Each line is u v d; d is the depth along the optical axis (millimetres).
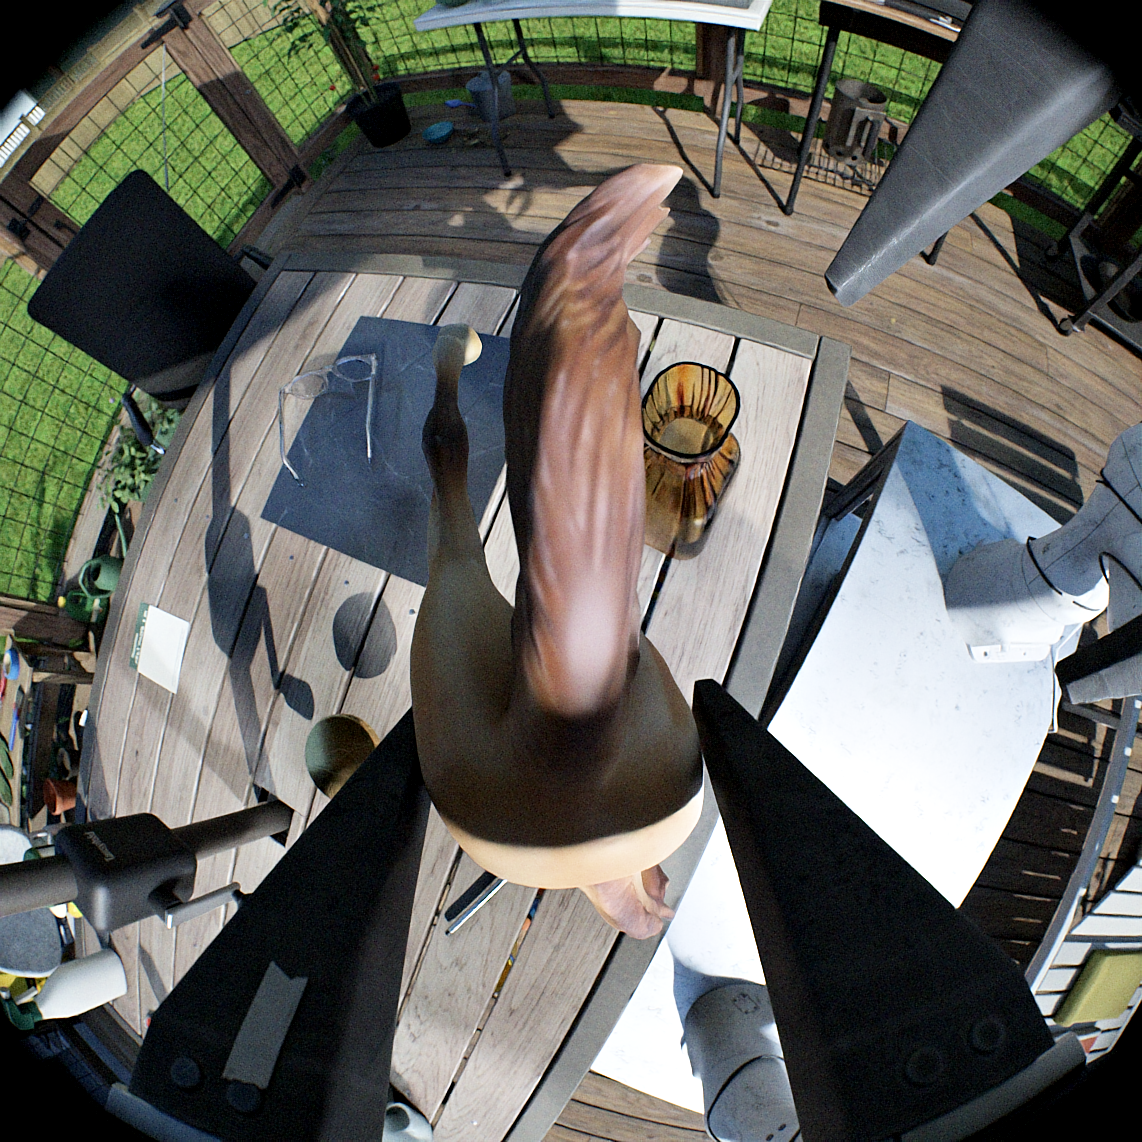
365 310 606
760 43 2178
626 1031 551
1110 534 311
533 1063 393
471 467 528
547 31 2489
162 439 1441
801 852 56
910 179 53
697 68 1353
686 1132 877
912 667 600
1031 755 538
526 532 54
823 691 615
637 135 1558
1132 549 275
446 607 82
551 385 54
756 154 1464
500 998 416
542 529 52
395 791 72
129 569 595
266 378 613
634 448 56
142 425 874
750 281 1348
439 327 575
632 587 57
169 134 3467
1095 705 963
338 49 1462
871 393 1229
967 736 566
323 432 571
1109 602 305
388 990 50
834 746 598
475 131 1701
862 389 1235
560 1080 383
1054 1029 513
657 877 184
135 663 561
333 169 1812
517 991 416
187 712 533
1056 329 1166
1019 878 900
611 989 404
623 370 59
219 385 630
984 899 911
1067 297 1179
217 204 2648
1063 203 1076
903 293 1272
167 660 551
